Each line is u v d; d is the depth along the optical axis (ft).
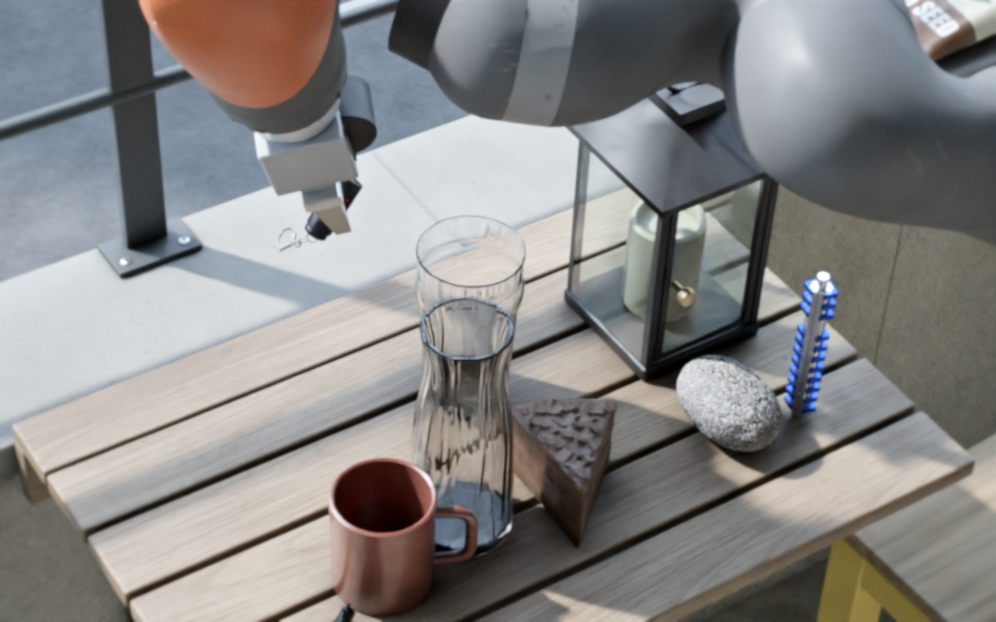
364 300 6.204
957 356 8.429
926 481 5.776
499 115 4.902
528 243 6.414
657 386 5.996
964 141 4.877
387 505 5.448
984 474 6.650
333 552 5.318
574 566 5.519
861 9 4.868
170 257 6.415
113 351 6.133
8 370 6.062
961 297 8.188
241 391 5.917
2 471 5.889
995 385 8.728
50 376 6.050
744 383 5.786
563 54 4.769
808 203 7.294
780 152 4.832
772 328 6.186
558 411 5.589
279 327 6.109
